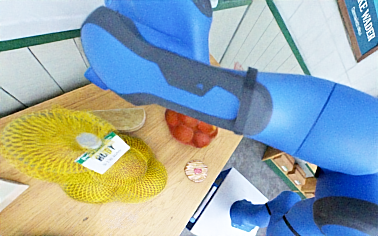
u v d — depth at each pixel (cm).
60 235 30.0
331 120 13.4
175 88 13.9
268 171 202.3
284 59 113.8
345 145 13.8
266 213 55.5
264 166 198.5
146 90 15.2
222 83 12.4
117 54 13.4
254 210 58.0
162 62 12.9
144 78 14.2
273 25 100.2
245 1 87.3
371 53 90.7
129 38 12.9
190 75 12.8
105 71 14.5
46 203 29.6
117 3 18.8
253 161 185.2
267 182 195.5
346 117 13.0
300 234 37.1
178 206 46.6
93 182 27.2
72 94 35.6
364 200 15.9
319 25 91.7
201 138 50.0
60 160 17.8
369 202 15.6
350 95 13.3
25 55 28.8
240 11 94.4
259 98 12.5
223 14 79.5
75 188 27.0
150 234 40.1
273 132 15.6
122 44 13.0
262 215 55.5
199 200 51.7
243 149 177.3
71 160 18.6
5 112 32.8
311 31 95.4
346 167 15.7
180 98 14.4
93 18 12.7
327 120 13.5
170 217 44.3
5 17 21.4
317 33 95.0
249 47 117.3
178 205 46.6
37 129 16.2
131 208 38.6
